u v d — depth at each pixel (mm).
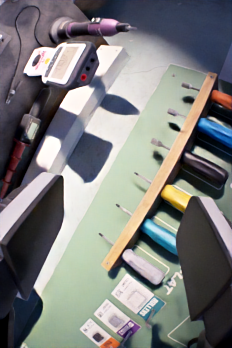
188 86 379
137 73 513
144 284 381
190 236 56
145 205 357
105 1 541
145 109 462
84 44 291
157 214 403
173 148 352
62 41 425
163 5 528
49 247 56
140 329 354
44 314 491
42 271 541
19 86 414
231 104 323
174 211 388
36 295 539
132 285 387
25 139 477
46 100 478
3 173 514
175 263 363
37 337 491
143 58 515
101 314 403
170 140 420
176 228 378
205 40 430
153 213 398
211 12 430
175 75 440
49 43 416
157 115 445
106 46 521
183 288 341
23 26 327
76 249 478
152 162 430
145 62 509
